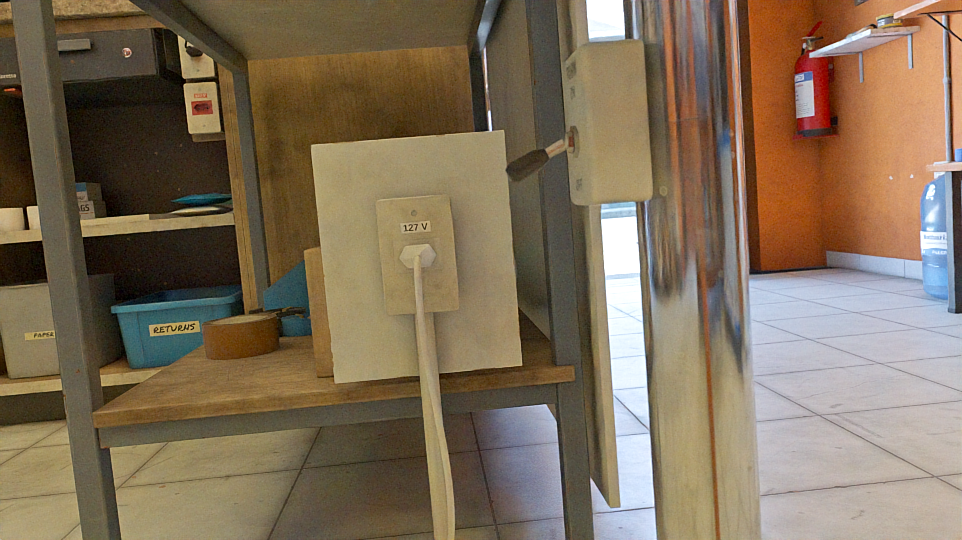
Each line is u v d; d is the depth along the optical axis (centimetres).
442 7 139.6
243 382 87.9
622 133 41.5
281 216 179.4
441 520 78.6
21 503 128.2
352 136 179.0
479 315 79.2
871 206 326.4
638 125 41.6
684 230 42.4
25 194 210.9
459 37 165.9
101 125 217.0
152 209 220.0
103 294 194.2
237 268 223.1
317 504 116.8
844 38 311.6
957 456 114.8
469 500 113.4
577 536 84.6
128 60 172.4
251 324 104.0
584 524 84.6
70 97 191.8
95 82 175.6
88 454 80.1
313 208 179.8
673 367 43.7
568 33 81.8
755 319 241.5
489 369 84.0
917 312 230.8
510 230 78.7
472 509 110.0
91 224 179.8
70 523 117.4
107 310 195.9
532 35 79.7
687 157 41.9
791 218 367.8
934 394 146.8
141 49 172.4
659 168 42.7
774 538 93.5
